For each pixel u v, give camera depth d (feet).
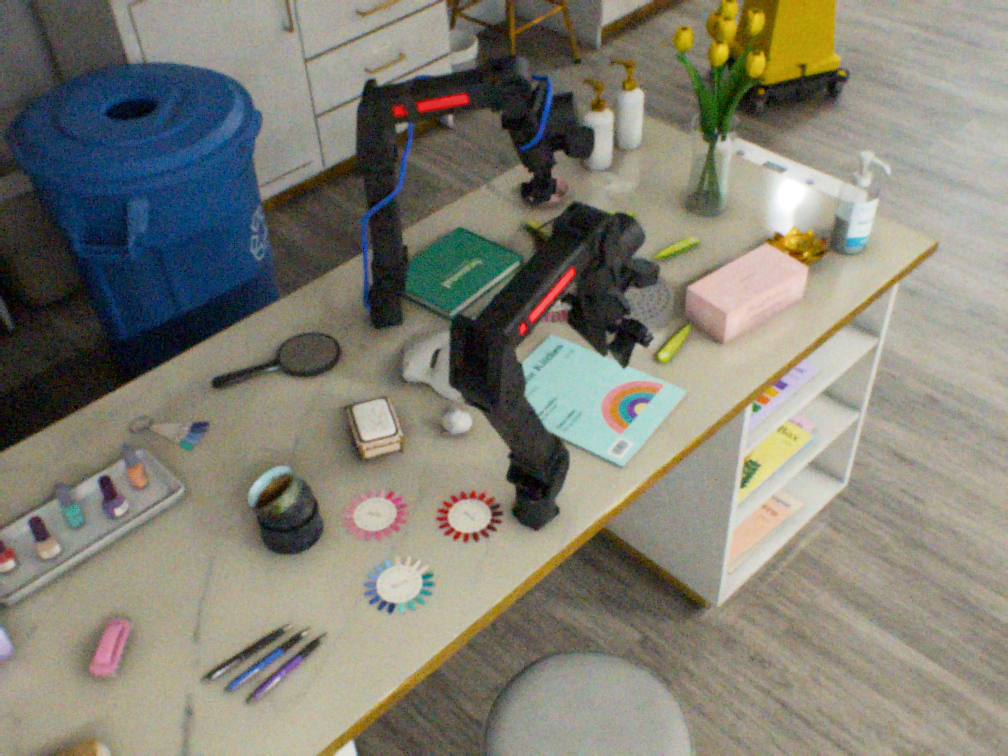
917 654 7.907
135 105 10.000
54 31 11.034
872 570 8.446
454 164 12.924
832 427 8.045
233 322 9.818
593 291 5.025
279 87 11.408
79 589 5.385
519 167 8.018
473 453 5.939
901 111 13.329
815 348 6.550
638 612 8.236
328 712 4.837
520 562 5.389
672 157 8.029
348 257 11.661
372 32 11.932
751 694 7.713
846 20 15.103
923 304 10.713
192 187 8.742
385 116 5.781
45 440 6.142
